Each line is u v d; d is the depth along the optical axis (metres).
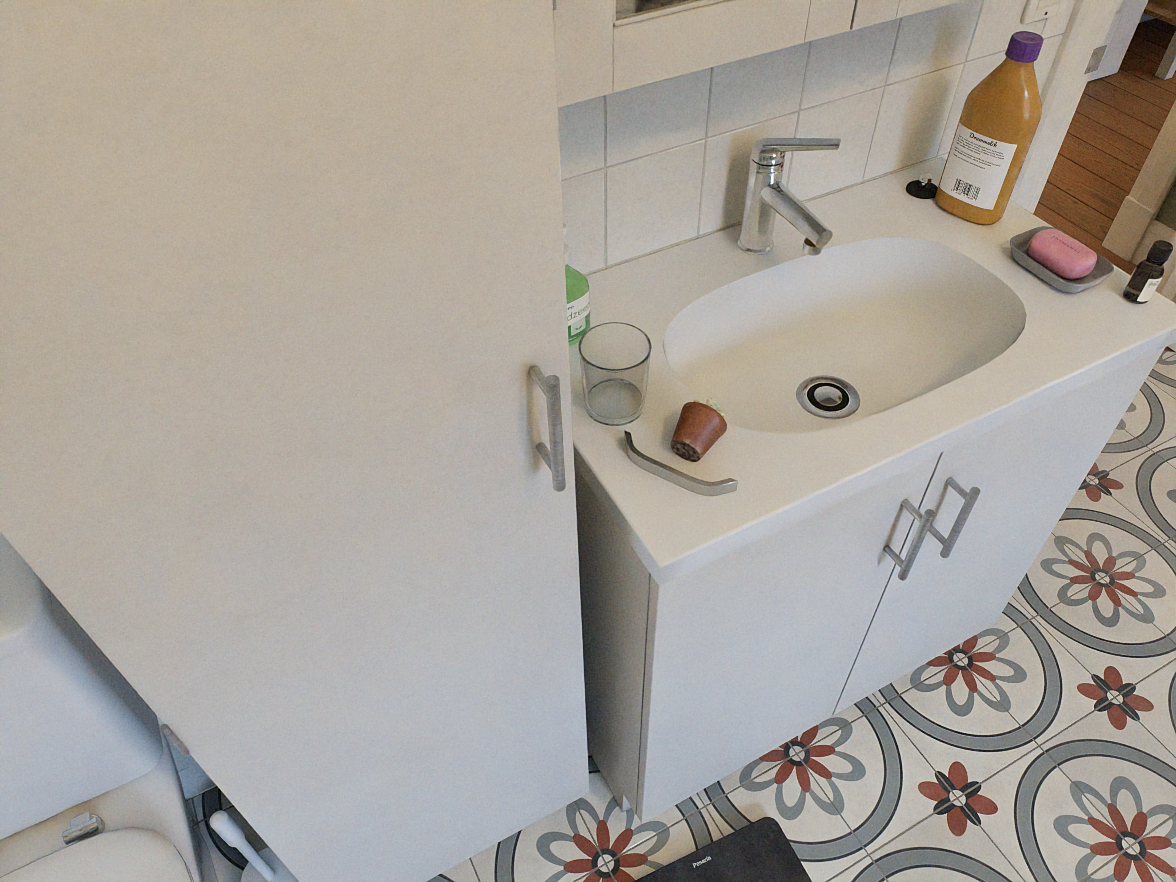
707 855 1.463
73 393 0.556
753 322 1.242
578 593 1.024
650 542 0.886
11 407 0.543
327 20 0.484
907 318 1.295
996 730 1.627
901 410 1.008
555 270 0.682
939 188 1.277
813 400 1.205
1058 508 1.394
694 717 1.224
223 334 0.580
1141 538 1.919
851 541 1.082
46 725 1.005
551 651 1.086
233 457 0.651
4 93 0.434
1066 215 2.771
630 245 1.198
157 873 1.049
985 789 1.554
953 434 0.993
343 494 0.732
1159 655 1.727
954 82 1.295
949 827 1.511
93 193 0.484
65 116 0.453
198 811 1.548
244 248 0.548
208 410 0.613
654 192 1.157
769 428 1.169
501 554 0.898
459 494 0.804
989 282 1.189
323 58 0.496
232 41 0.468
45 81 0.439
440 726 1.075
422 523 0.805
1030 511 1.337
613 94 1.028
